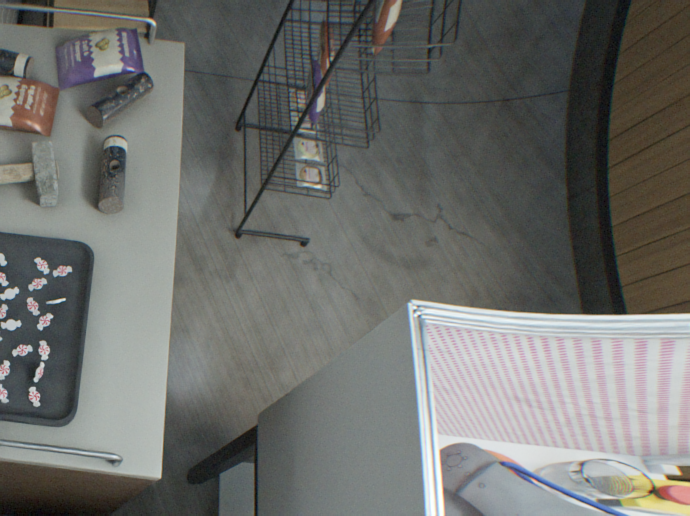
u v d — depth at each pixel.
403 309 0.805
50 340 1.033
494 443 1.349
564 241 2.363
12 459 0.985
